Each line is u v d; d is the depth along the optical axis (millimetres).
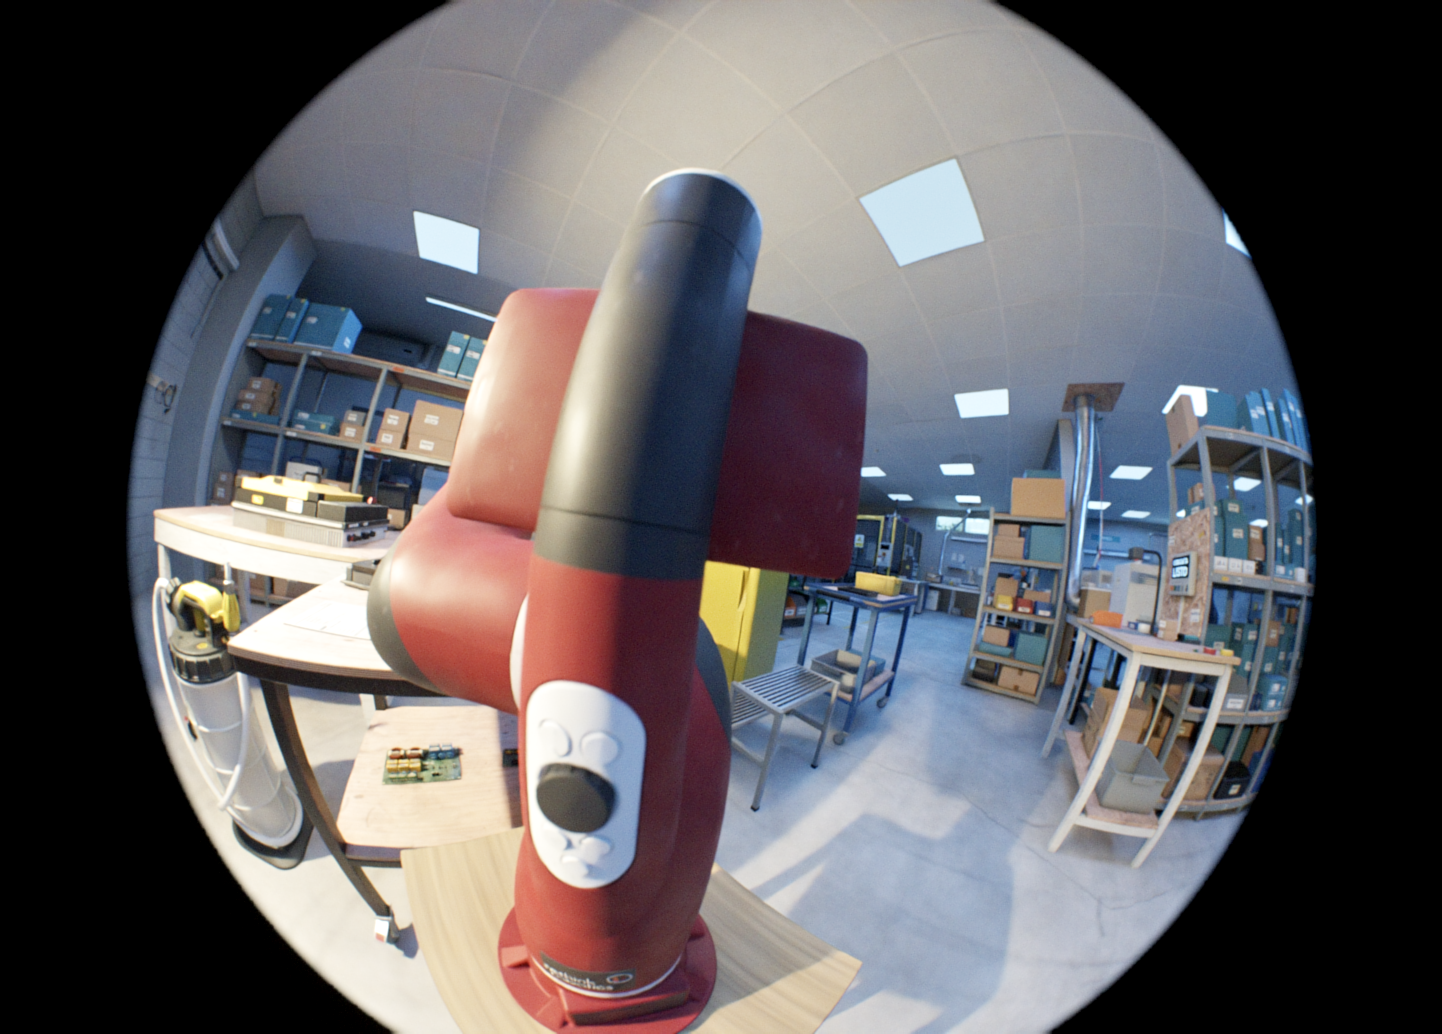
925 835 736
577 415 100
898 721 1655
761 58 380
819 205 1142
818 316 2090
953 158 604
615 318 100
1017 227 779
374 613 133
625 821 91
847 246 1376
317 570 446
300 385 1517
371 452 1424
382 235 939
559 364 146
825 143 767
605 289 107
